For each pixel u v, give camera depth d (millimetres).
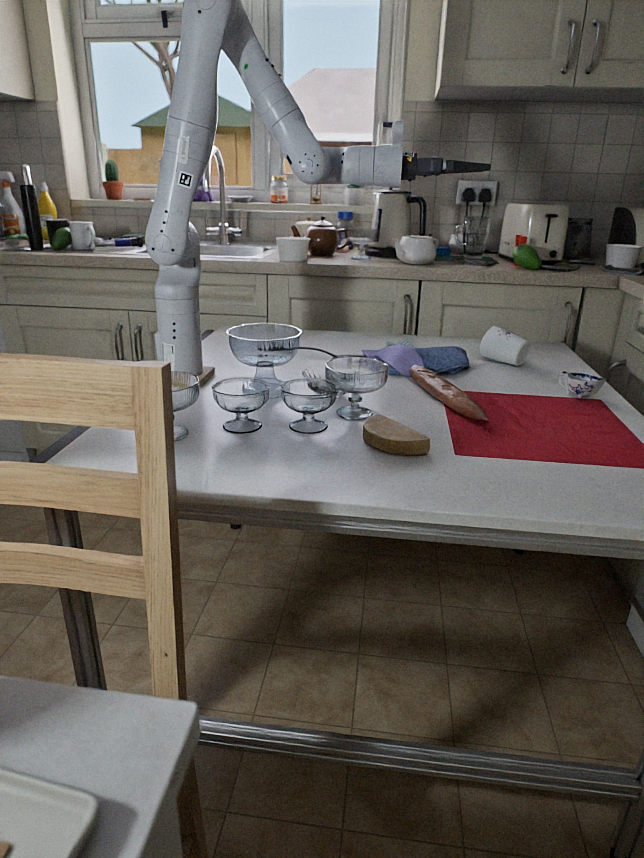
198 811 878
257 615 1636
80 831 347
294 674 1439
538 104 2092
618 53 1753
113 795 385
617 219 2099
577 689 1410
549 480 881
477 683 1423
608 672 1462
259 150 2443
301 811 1119
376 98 2325
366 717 1325
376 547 1959
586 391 1226
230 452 952
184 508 864
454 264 1875
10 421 2268
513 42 1775
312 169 1053
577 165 2149
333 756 1018
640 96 1924
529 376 1379
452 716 1332
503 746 1260
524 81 1810
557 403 1203
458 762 987
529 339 1858
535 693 1397
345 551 1934
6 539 1956
